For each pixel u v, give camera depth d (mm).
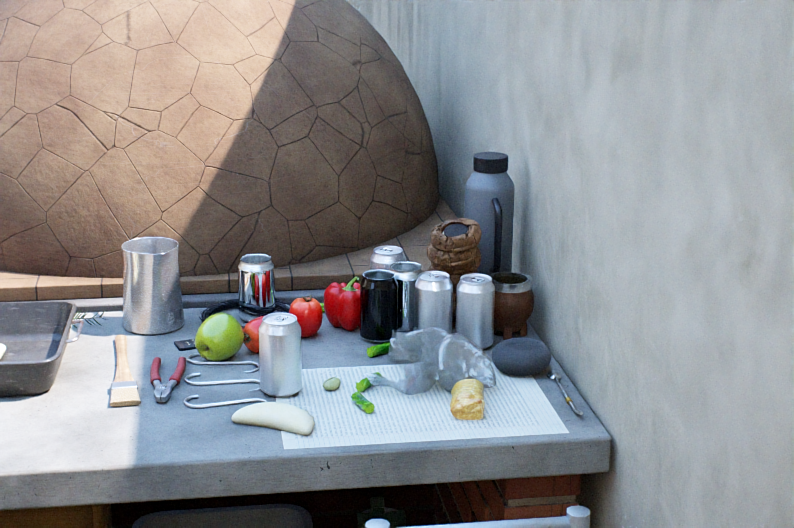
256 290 2348
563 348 2207
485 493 2130
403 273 2303
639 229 1802
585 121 2033
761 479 1435
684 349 1653
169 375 2141
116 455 1860
